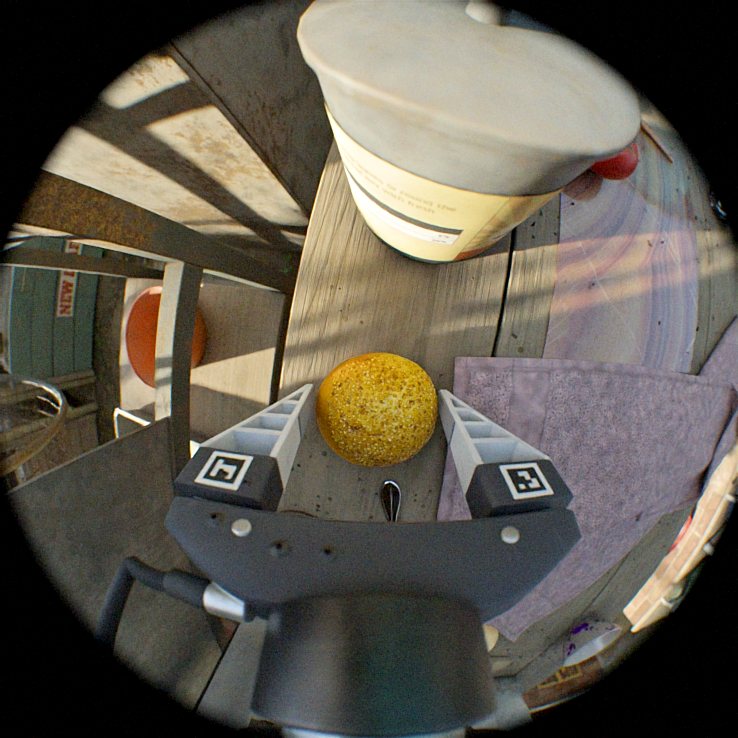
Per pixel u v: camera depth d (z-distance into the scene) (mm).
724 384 135
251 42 146
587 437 171
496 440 117
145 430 213
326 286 174
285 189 397
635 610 662
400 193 84
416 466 188
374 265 170
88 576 110
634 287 154
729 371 135
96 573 121
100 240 119
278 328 518
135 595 164
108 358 1085
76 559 103
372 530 71
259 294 511
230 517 69
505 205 74
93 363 1106
